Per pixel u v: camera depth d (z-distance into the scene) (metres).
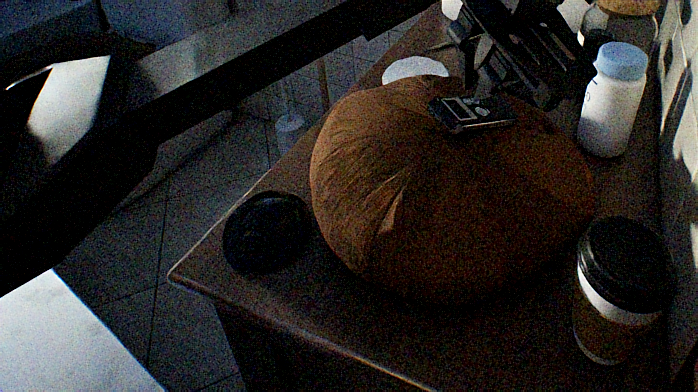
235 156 1.564
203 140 1.578
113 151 0.168
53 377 0.385
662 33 0.709
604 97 0.486
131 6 1.381
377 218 0.339
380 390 0.380
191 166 1.515
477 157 0.399
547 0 0.321
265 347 0.421
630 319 0.287
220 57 0.188
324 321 0.351
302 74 1.552
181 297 1.140
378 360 0.329
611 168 0.511
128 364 0.396
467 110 0.423
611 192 0.480
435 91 0.477
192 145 1.534
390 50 0.705
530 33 0.340
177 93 0.180
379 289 0.375
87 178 0.160
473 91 0.509
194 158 1.546
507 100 0.533
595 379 0.327
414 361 0.330
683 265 0.359
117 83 0.187
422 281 0.328
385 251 0.329
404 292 0.337
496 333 0.350
